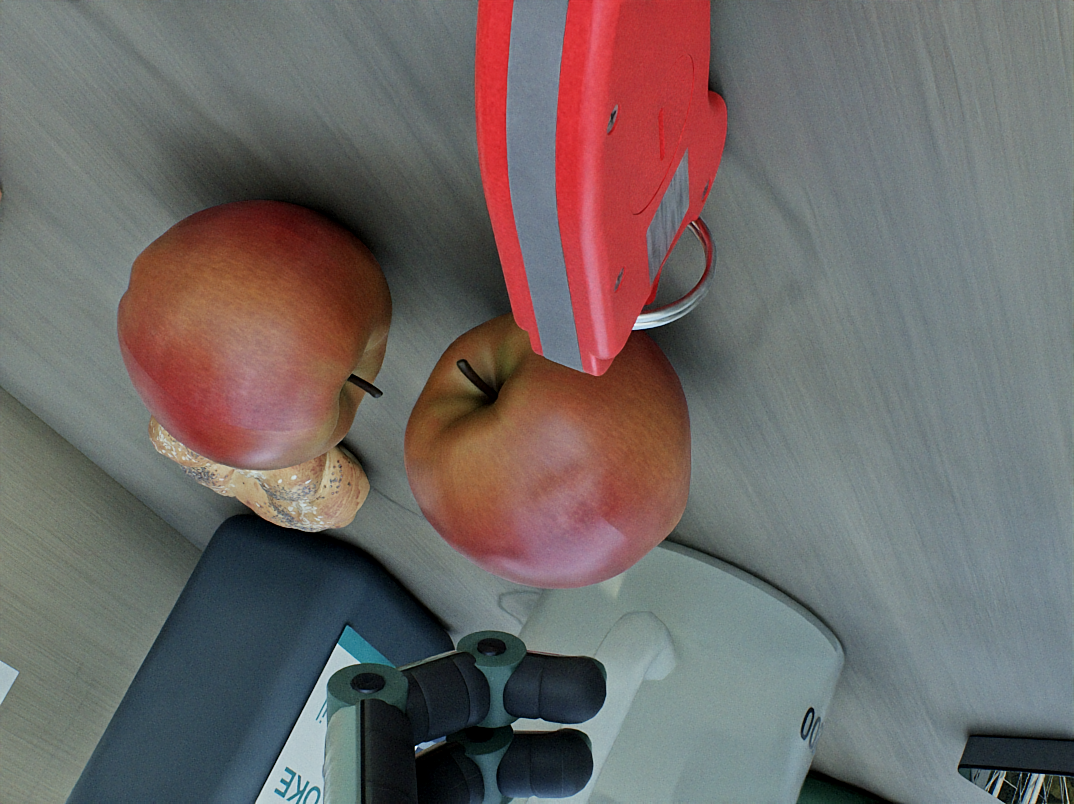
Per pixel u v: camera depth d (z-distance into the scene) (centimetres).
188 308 39.3
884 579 48.7
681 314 30.1
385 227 41.9
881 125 28.8
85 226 51.9
